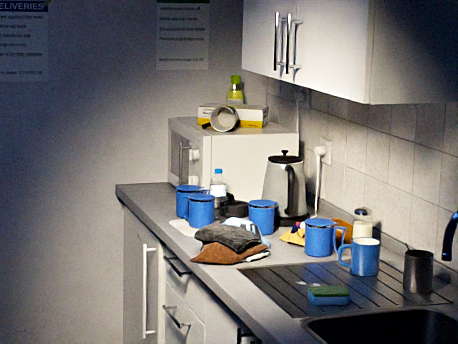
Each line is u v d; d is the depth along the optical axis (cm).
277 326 229.5
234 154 339.1
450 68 245.7
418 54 242.0
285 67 286.6
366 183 311.2
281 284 260.2
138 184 380.5
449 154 264.0
